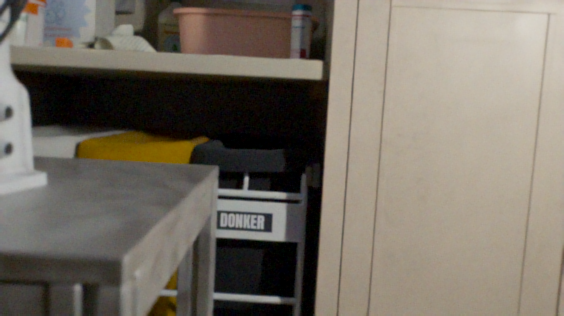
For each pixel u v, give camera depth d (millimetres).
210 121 1557
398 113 841
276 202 1000
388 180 852
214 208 631
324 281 874
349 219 861
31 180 442
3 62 452
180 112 1558
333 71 839
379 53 833
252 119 1551
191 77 1043
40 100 1383
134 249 284
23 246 276
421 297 869
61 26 1170
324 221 864
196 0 1524
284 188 1002
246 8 1520
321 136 1260
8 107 433
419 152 845
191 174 568
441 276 864
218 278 1040
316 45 1522
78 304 271
